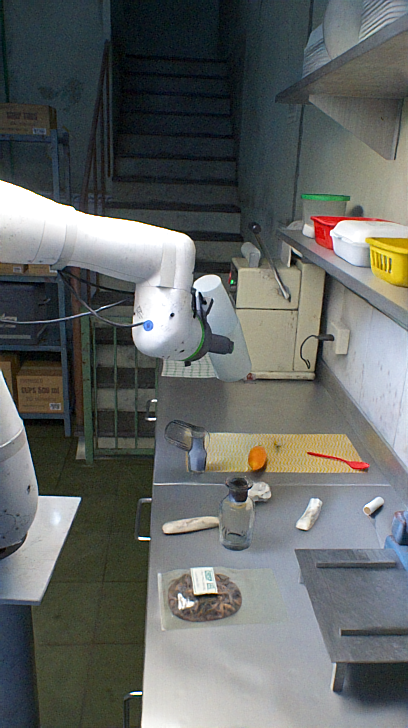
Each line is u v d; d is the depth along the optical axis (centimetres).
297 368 186.9
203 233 406.9
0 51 394.7
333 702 75.1
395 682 78.4
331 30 108.6
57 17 389.8
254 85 356.2
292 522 112.7
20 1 385.4
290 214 244.3
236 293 178.6
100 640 190.8
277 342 183.6
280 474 130.1
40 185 426.0
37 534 105.2
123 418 314.3
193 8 635.4
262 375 185.4
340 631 78.1
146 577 220.5
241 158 414.0
